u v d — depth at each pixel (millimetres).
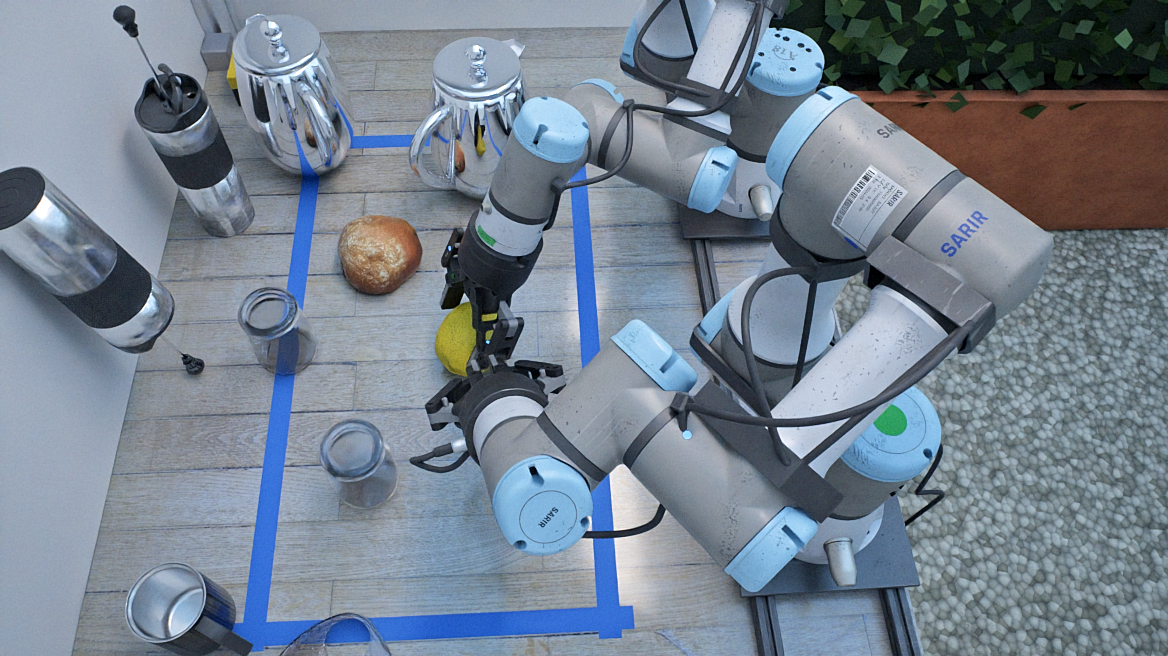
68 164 775
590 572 804
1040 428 1837
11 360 677
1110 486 1770
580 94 740
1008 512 1733
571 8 1182
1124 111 1710
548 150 661
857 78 1720
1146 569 1677
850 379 476
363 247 924
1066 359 1933
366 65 1158
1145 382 1908
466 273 773
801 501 474
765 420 444
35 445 707
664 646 771
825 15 1538
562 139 656
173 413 876
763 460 475
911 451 630
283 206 1024
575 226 1022
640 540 822
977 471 1779
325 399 890
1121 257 2097
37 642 696
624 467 862
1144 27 1597
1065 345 1953
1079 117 1721
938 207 465
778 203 568
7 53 681
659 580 802
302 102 914
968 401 1867
